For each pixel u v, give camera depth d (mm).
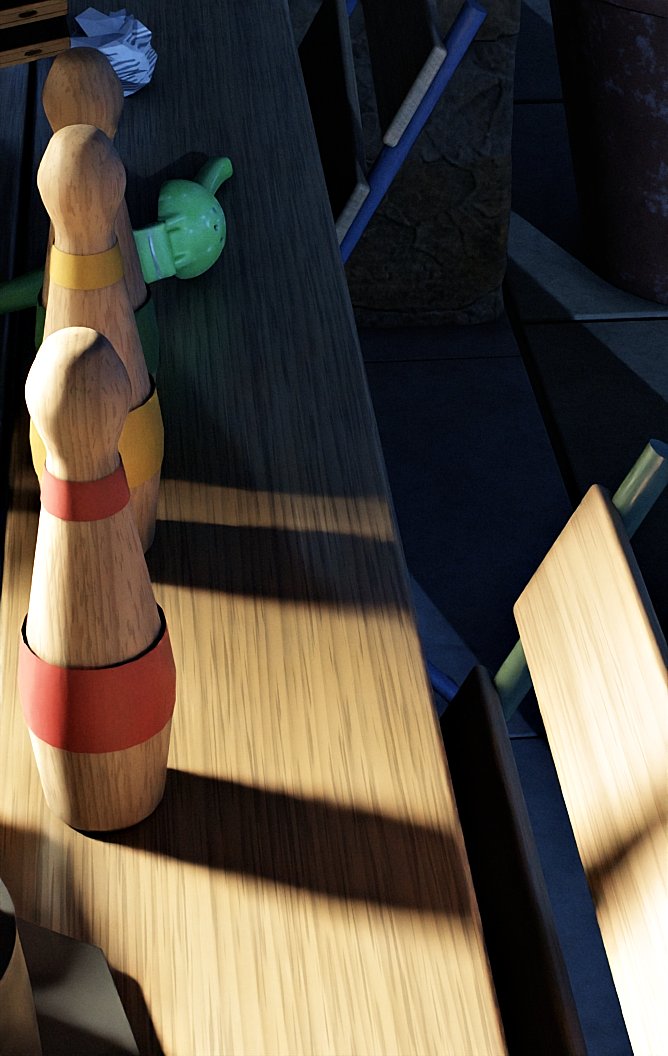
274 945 886
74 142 1000
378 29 1684
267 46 1720
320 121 1748
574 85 2934
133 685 897
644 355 2909
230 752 989
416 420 2761
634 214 2955
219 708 1016
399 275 2926
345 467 1194
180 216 1337
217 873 922
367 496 1169
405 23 1610
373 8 1729
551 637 1016
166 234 1324
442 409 2784
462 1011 856
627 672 936
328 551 1125
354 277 2919
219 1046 840
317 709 1015
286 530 1141
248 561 1117
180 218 1336
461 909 904
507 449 2703
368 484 1179
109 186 1007
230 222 1451
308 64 1878
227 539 1134
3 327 1327
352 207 1569
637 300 3040
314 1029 848
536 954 921
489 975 874
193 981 869
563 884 2048
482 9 1508
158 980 869
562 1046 875
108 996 848
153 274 1327
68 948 870
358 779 974
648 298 3033
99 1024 836
